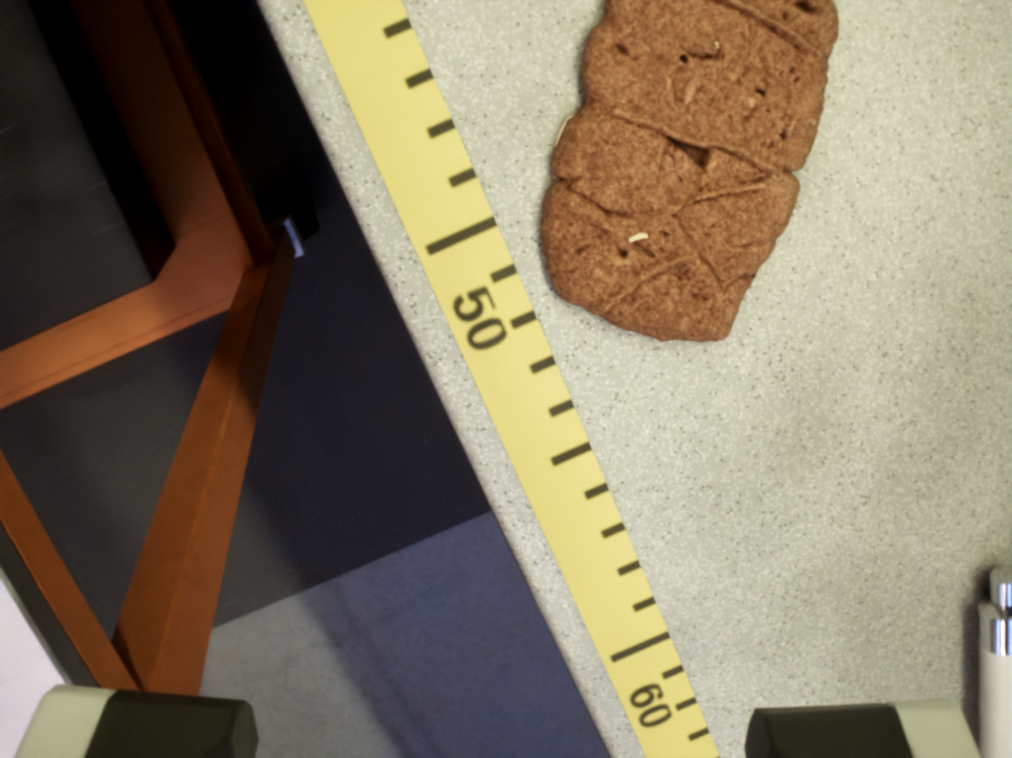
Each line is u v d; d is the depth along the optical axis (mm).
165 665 390
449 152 214
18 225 766
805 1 205
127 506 1191
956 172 226
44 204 764
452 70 209
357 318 1150
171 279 894
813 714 76
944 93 220
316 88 207
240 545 1220
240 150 1080
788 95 210
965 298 236
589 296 220
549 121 214
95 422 1155
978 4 215
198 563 467
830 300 233
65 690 77
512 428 234
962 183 227
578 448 237
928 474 250
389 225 218
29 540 327
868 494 250
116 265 785
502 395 231
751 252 220
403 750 1340
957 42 217
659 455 240
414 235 218
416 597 1270
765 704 266
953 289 235
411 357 1170
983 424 247
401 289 222
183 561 454
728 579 253
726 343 233
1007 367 243
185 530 481
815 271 230
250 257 896
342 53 205
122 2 817
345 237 1121
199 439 580
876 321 236
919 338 238
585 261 217
